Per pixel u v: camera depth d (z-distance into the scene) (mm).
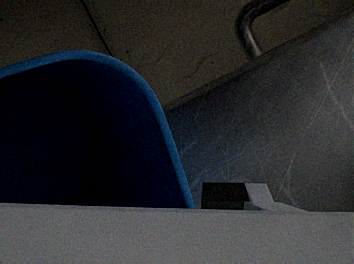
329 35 357
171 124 371
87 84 204
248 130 367
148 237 113
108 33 1227
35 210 122
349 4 1177
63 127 251
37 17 1237
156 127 161
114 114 201
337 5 1179
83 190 250
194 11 1206
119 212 123
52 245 109
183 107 370
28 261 103
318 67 360
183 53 1217
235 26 458
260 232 116
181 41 1215
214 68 1214
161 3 1211
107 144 231
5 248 107
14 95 246
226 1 1199
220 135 369
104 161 239
